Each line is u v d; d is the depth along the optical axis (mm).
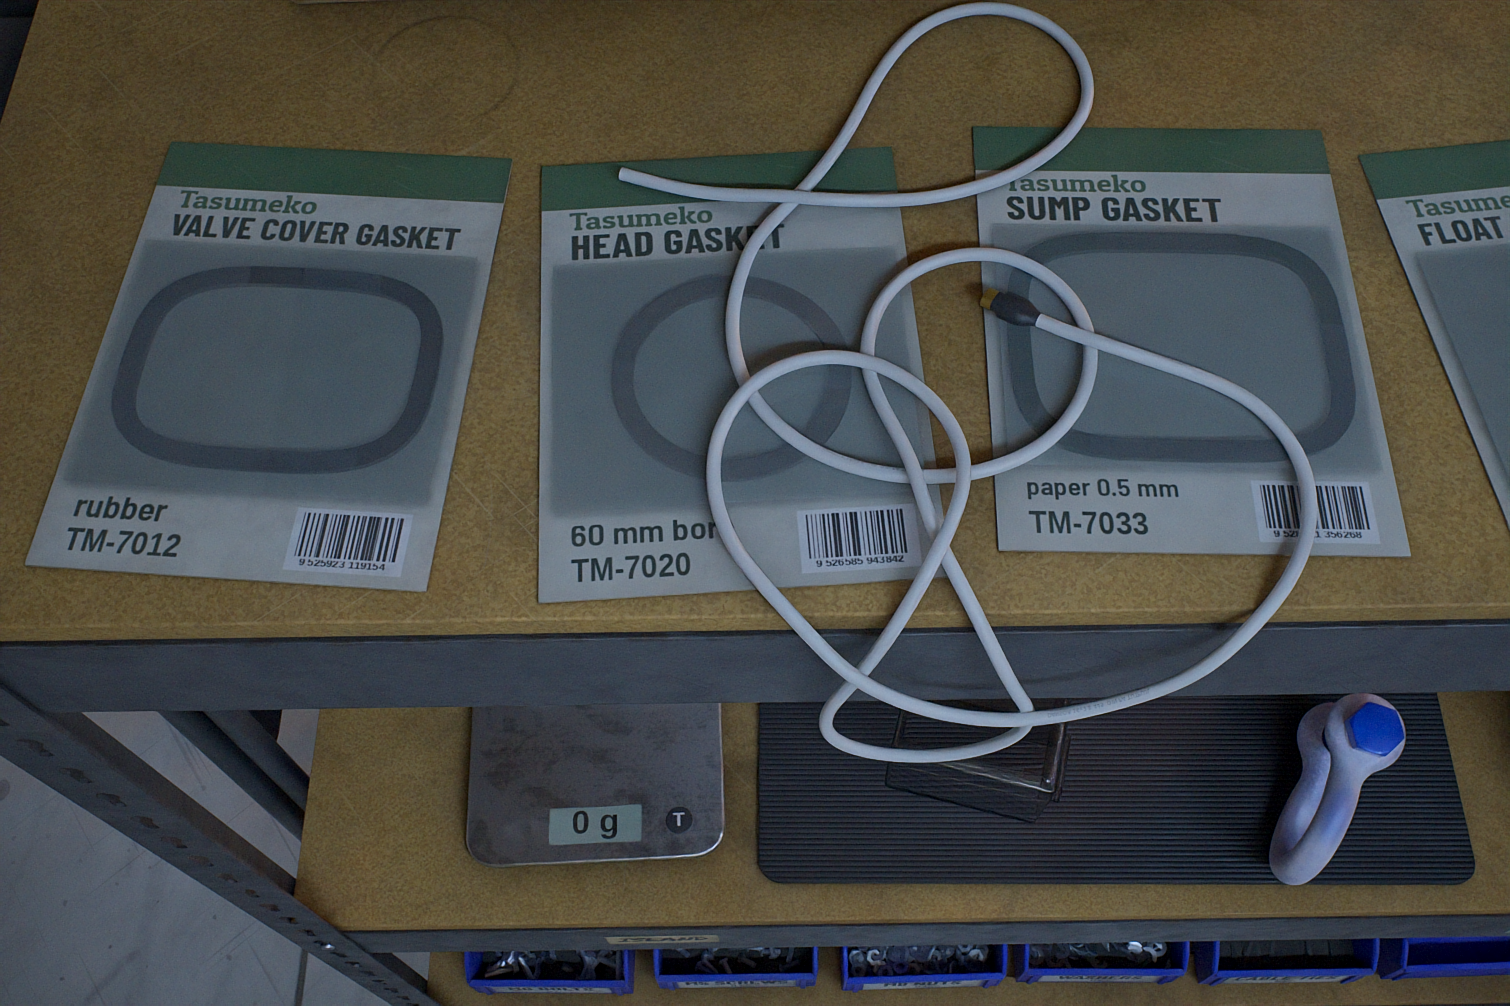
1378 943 1222
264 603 482
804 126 578
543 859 922
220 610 481
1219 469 501
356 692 531
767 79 591
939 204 559
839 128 578
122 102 589
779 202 559
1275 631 489
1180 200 557
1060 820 944
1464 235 547
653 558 487
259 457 504
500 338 532
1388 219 551
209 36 606
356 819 954
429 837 948
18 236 557
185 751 1913
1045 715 501
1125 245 544
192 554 490
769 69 593
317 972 1777
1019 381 516
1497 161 564
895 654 504
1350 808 856
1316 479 498
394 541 491
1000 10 602
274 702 540
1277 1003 1272
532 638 489
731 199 552
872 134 576
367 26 608
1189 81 587
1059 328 515
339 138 578
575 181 565
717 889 930
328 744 979
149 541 493
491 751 957
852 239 550
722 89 588
